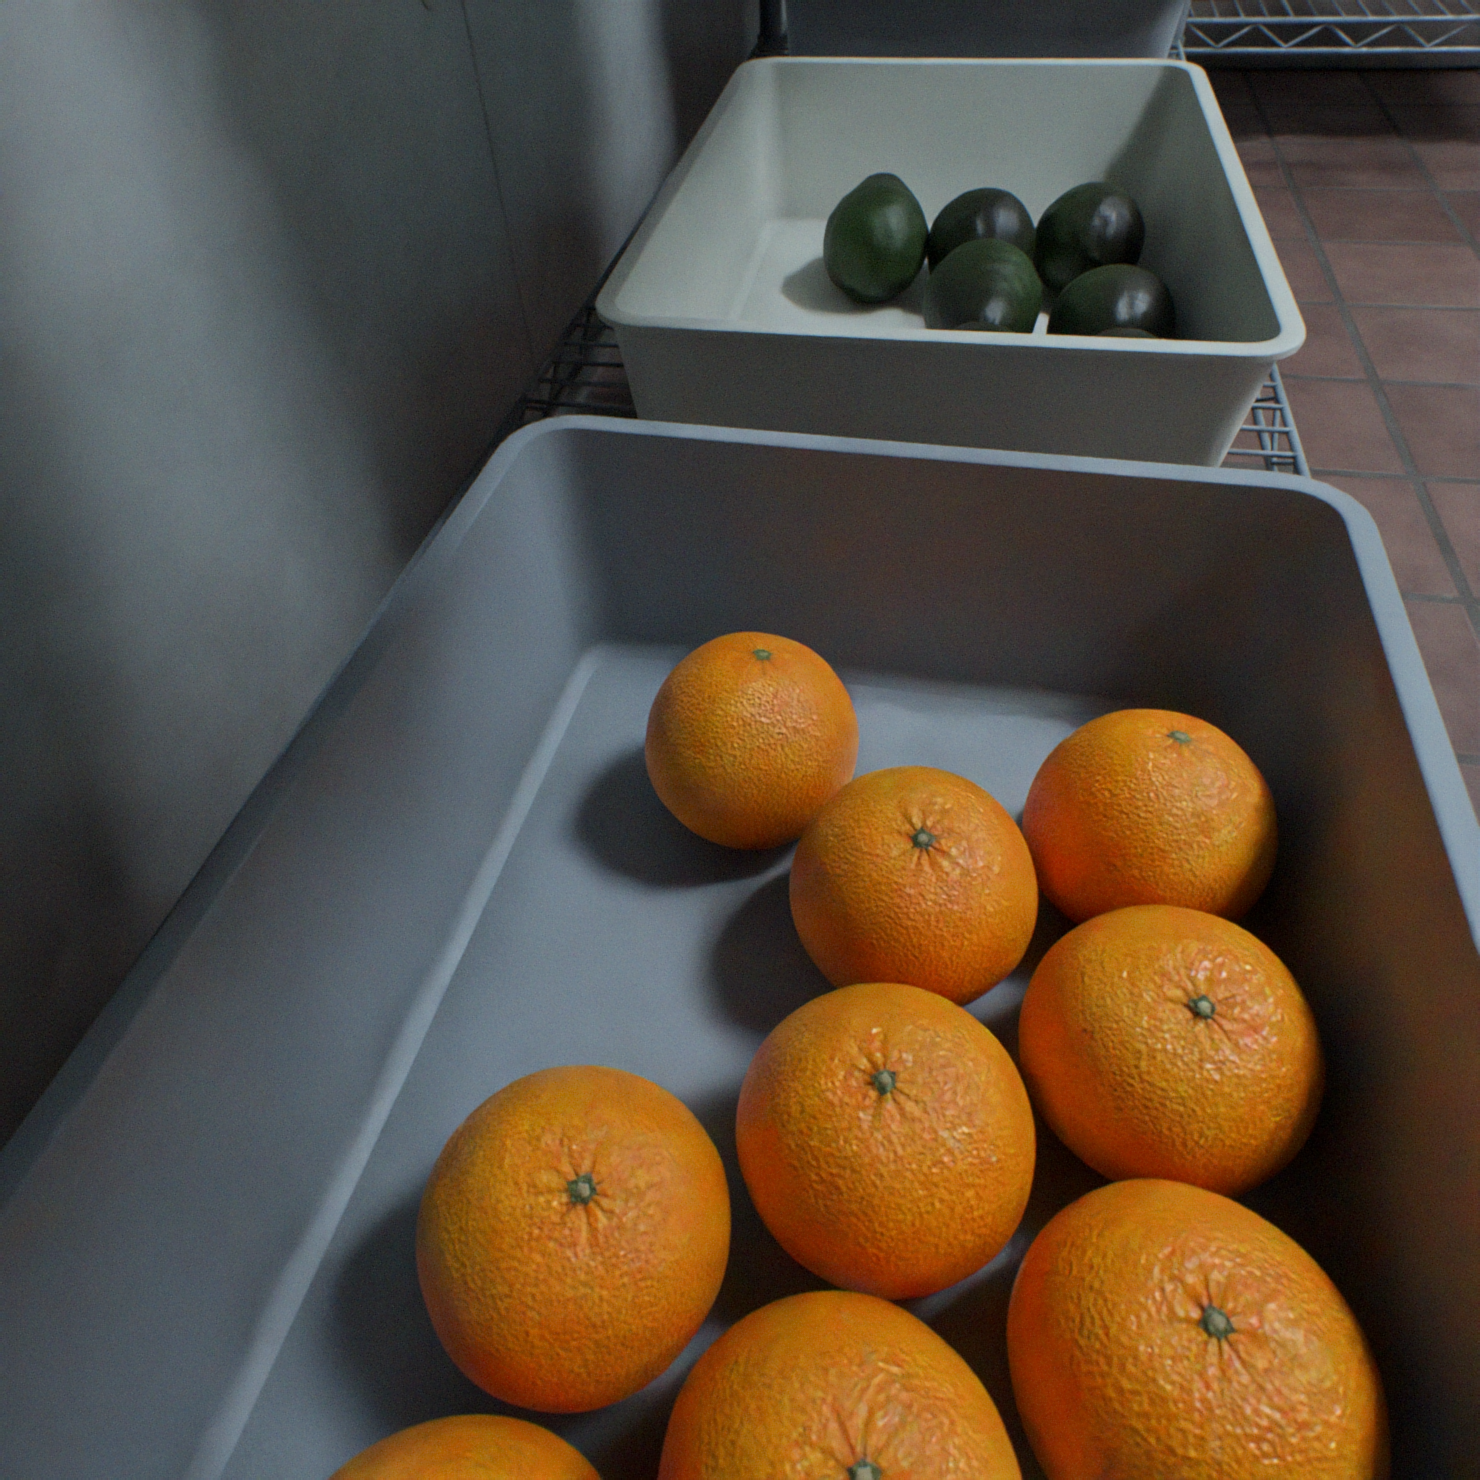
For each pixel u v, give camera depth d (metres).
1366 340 0.950
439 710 0.333
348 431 0.485
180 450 0.380
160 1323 0.236
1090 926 0.280
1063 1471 0.213
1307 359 0.931
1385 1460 0.202
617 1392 0.226
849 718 0.346
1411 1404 0.217
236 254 0.398
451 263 0.563
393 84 0.489
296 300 0.436
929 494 0.372
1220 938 0.261
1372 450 0.827
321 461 0.467
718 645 0.345
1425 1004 0.238
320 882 0.280
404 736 0.314
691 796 0.335
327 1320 0.272
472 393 0.606
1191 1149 0.244
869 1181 0.229
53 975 0.353
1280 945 0.314
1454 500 0.778
